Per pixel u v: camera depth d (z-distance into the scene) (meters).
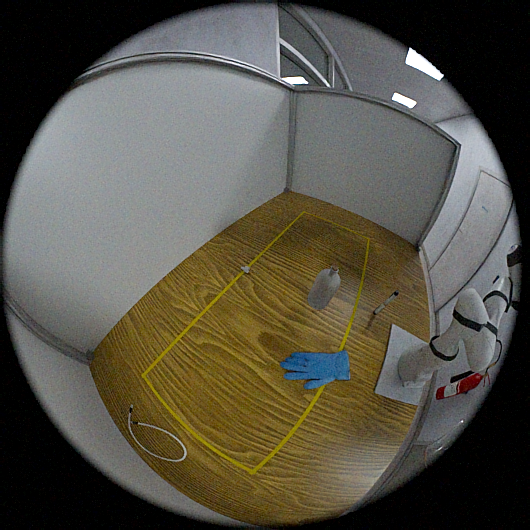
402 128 0.396
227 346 0.451
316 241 0.800
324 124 0.729
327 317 0.513
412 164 0.512
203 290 0.598
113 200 0.311
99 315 0.366
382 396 0.276
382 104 0.359
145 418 0.226
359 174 0.840
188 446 0.194
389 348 0.386
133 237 0.438
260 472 0.146
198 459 0.163
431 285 1.422
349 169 0.864
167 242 0.589
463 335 0.103
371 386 0.315
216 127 0.480
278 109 0.669
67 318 0.214
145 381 0.326
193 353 0.426
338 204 1.107
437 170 0.380
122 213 0.361
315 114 0.703
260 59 0.315
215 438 0.234
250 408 0.316
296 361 0.407
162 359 0.396
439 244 1.401
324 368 0.381
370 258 0.715
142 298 0.556
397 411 0.208
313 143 0.886
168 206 0.517
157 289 0.593
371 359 0.383
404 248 0.786
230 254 0.736
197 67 0.196
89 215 0.249
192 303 0.556
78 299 0.267
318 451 0.190
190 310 0.535
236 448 0.215
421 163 0.454
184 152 0.446
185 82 0.228
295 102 0.687
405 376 0.275
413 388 0.240
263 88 0.479
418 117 0.237
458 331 0.124
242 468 0.157
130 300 0.506
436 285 1.272
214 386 0.358
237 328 0.495
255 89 0.456
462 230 0.751
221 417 0.289
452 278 0.909
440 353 0.165
